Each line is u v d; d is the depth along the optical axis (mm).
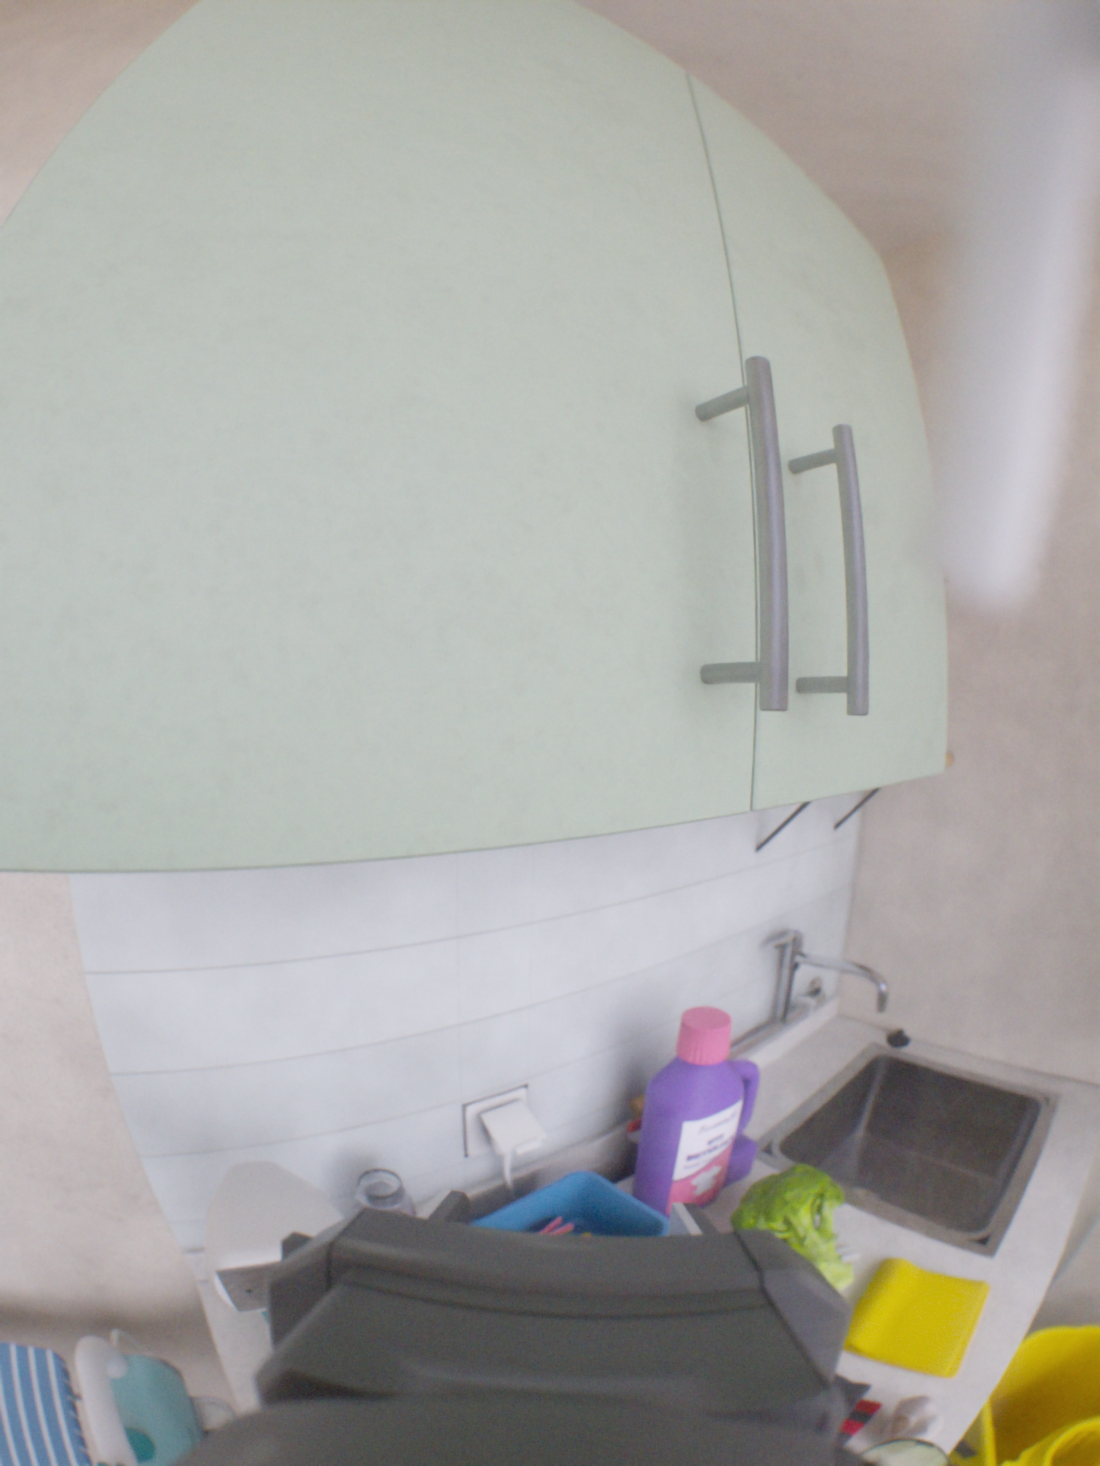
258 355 138
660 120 248
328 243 145
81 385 108
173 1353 277
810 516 311
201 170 112
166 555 129
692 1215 123
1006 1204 387
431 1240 83
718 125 291
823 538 320
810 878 916
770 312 299
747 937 810
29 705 108
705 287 260
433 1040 513
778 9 341
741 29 405
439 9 148
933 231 768
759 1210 423
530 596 197
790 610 295
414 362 168
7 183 200
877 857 1004
